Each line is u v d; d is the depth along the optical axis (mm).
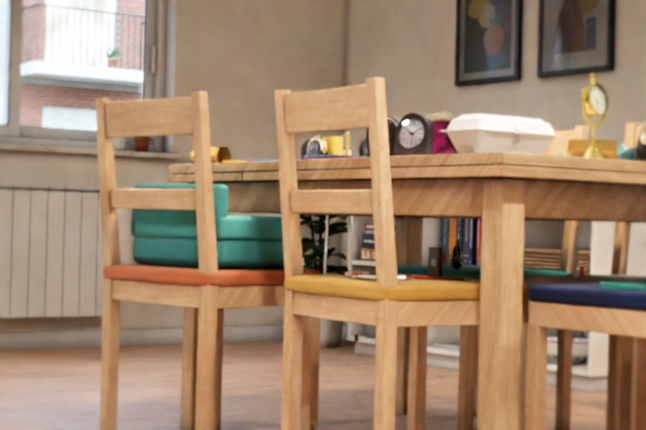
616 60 5349
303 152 3988
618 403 3703
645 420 3120
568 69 5534
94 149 6035
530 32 5760
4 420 3851
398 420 4059
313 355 3434
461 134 2779
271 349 6177
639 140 2971
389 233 2759
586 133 3899
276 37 6627
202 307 3175
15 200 5733
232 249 3265
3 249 5705
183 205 3215
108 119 3385
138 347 6103
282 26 6647
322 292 2952
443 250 5723
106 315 3426
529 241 5357
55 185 5964
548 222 5416
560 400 3868
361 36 6769
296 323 3074
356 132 6785
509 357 2729
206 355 3165
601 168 2822
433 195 2911
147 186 3409
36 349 5887
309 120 2964
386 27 6600
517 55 5787
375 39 6672
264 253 3351
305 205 3007
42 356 5605
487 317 2742
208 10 6403
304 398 3442
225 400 4401
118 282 3403
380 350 2766
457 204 2845
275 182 3434
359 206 2826
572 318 2819
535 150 2848
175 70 6304
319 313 2974
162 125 3243
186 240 3309
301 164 3250
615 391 3696
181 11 6319
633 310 2693
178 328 6319
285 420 3075
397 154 2990
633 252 4981
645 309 2662
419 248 4209
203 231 3162
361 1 6777
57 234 5846
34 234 5784
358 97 2796
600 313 2758
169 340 6290
